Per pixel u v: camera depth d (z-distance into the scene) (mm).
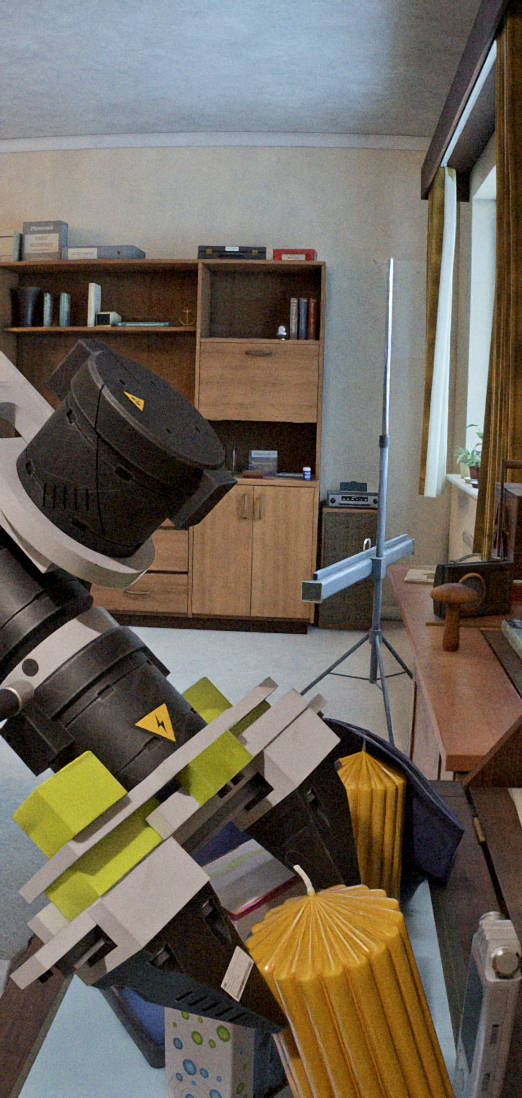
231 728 405
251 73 3844
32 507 343
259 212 4916
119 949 307
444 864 694
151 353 5053
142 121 4613
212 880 414
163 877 324
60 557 343
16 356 5105
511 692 1257
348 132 4741
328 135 4779
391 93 4041
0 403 387
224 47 3524
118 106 4343
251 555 4726
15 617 361
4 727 357
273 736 401
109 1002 569
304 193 4882
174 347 5039
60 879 322
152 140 4874
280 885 415
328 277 4944
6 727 356
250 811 407
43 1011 566
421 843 707
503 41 2274
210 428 377
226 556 4736
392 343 4974
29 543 350
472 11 3019
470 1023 450
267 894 407
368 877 668
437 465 4330
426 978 613
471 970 461
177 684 3929
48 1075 500
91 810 320
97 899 315
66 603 371
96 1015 562
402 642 4713
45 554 342
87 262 4651
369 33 3312
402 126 4570
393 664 4313
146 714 359
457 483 4147
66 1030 545
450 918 694
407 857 733
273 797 399
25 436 397
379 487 3329
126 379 351
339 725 678
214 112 4449
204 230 4952
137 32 3354
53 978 604
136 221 4969
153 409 348
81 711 356
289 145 4842
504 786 950
